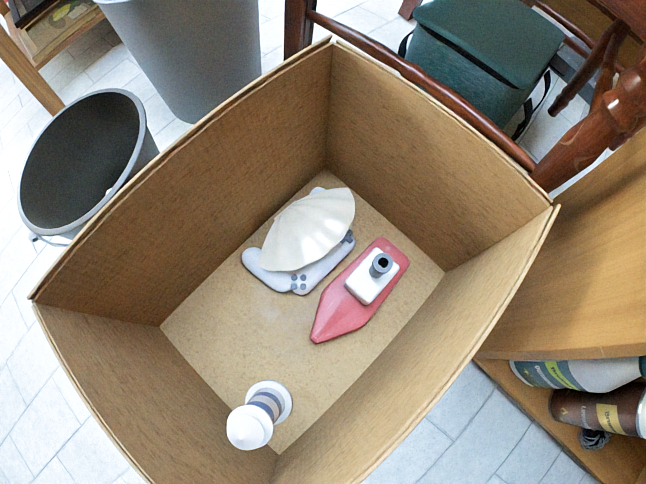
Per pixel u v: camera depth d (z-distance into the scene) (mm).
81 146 360
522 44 317
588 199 304
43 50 427
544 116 543
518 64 300
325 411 373
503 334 299
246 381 384
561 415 301
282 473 266
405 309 414
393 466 354
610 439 301
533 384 321
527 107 363
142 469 149
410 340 310
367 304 372
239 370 388
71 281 207
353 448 190
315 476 195
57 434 345
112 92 309
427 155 285
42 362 382
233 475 228
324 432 284
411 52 382
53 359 385
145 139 301
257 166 324
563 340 192
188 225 298
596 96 230
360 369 390
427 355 228
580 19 627
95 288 239
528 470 338
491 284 221
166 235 279
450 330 227
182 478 172
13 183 490
